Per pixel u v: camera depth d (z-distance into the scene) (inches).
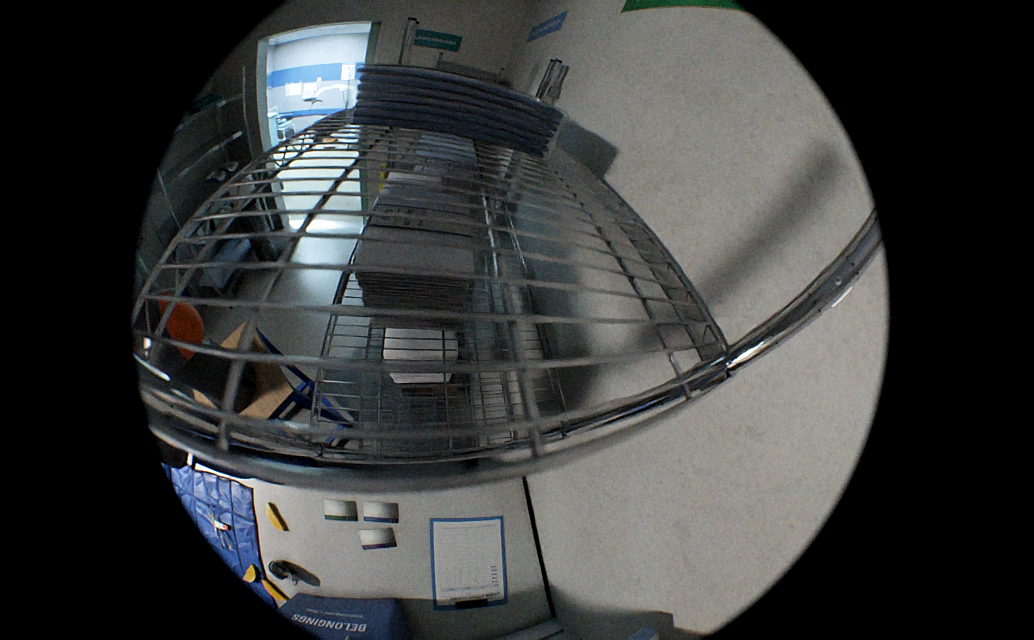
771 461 4.54
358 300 68.33
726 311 8.04
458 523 19.56
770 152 4.75
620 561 10.04
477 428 2.80
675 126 9.44
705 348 9.00
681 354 10.32
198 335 9.81
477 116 9.93
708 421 8.15
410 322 16.26
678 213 10.45
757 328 6.51
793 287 4.91
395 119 8.79
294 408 42.03
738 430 6.55
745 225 6.86
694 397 4.66
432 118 9.16
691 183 9.35
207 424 2.35
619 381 14.48
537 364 3.71
